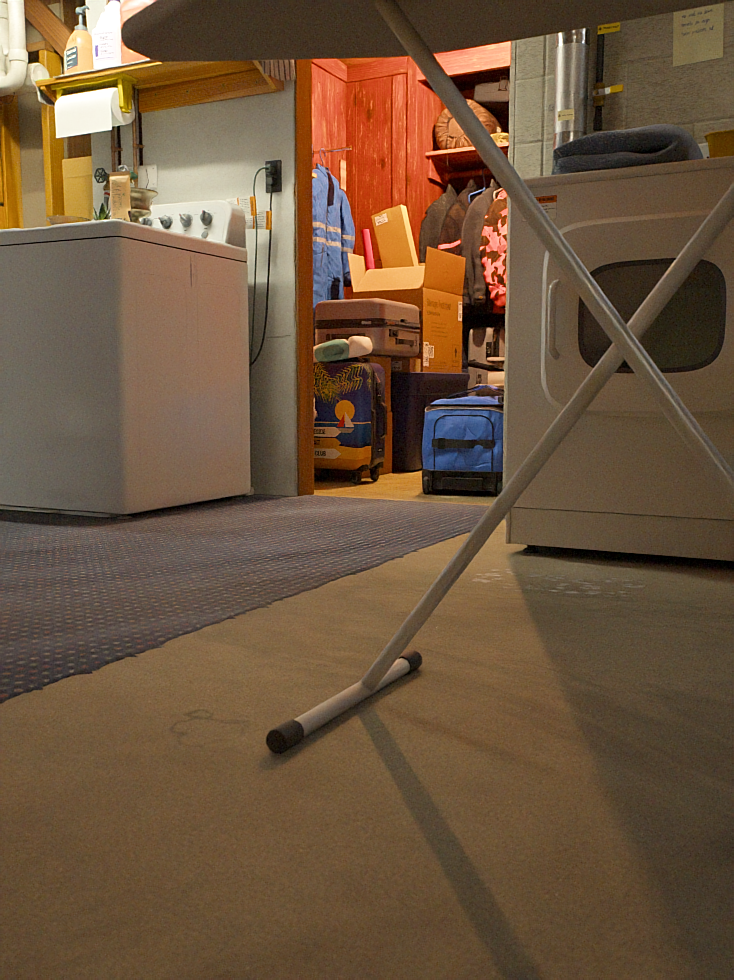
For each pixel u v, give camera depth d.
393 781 1.034
